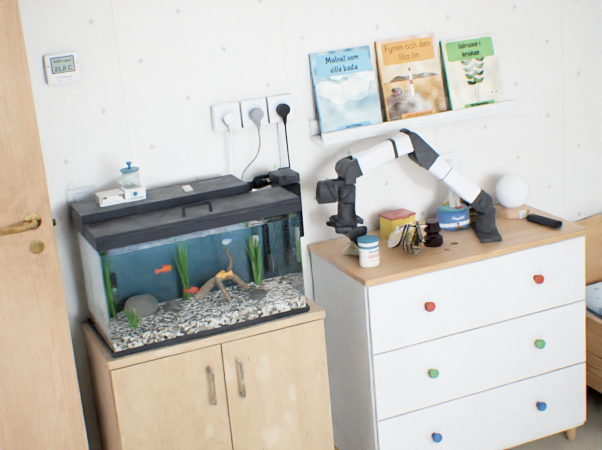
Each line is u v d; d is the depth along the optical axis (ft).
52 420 10.462
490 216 11.529
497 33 12.183
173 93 10.856
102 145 10.697
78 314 11.028
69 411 10.496
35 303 10.107
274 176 10.855
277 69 11.236
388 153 11.030
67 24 10.276
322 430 11.015
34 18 10.142
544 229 11.627
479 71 12.063
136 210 10.221
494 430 11.731
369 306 10.715
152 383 10.130
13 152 9.684
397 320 10.879
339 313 11.434
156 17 10.599
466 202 11.596
